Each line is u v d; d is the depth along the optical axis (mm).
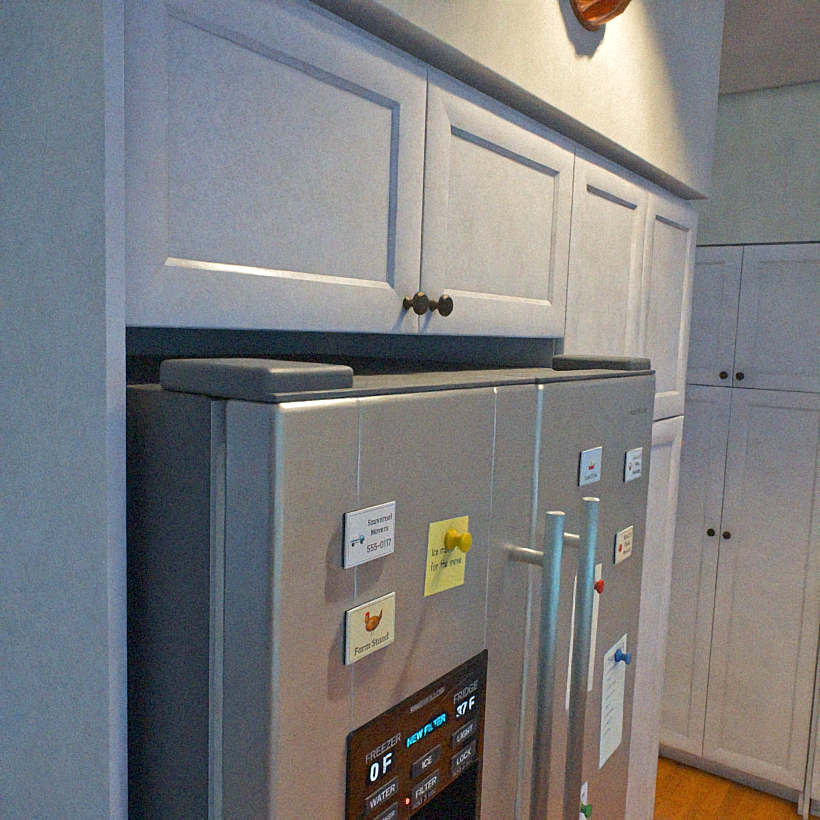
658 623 2124
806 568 2876
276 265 844
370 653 722
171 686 698
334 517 661
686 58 1776
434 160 1054
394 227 999
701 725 3142
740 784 3152
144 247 701
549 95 1250
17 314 731
